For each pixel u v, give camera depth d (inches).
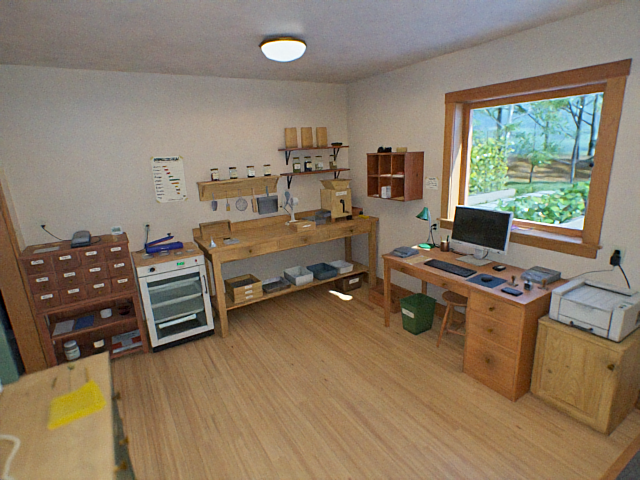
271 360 115.35
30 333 104.89
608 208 85.58
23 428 43.81
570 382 83.13
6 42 82.92
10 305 101.01
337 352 117.93
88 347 123.79
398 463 75.93
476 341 98.15
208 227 140.81
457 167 122.98
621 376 75.81
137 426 90.10
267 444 82.56
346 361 112.76
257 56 106.68
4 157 105.56
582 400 81.54
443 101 119.93
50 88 107.96
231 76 133.18
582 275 93.07
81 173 116.42
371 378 103.95
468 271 102.91
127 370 113.93
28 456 39.61
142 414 94.19
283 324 138.61
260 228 148.81
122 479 47.28
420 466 74.96
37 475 37.15
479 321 96.10
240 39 89.60
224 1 66.48
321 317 142.70
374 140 153.21
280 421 89.32
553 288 90.71
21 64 102.21
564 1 75.20
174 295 129.35
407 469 74.43
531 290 90.19
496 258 113.50
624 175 81.82
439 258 118.37
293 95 150.40
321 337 127.72
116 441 49.44
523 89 96.60
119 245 111.94
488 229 108.46
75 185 116.22
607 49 80.37
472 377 101.72
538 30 91.60
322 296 162.70
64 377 53.67
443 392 96.64
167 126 127.15
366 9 74.00
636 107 77.89
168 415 93.34
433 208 131.97
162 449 82.66
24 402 48.54
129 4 65.67
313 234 142.82
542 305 88.94
